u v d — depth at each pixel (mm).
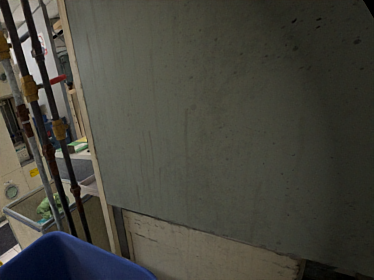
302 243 333
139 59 385
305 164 290
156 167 462
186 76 342
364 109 240
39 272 757
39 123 661
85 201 1343
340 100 248
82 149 1550
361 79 233
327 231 306
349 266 308
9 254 2102
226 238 455
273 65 271
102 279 672
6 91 2529
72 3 435
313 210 306
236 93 307
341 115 252
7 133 2633
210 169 379
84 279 764
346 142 258
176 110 377
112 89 455
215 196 394
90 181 932
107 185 614
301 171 296
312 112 266
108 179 599
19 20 4140
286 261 392
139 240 674
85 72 488
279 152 302
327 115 259
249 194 352
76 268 772
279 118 287
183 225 525
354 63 231
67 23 463
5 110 2962
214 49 303
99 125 531
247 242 390
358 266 301
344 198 280
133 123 455
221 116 332
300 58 255
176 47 335
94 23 418
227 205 386
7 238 2367
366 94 234
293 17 246
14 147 2881
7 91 2537
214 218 415
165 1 321
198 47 315
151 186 496
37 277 755
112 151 539
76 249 706
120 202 605
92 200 1411
